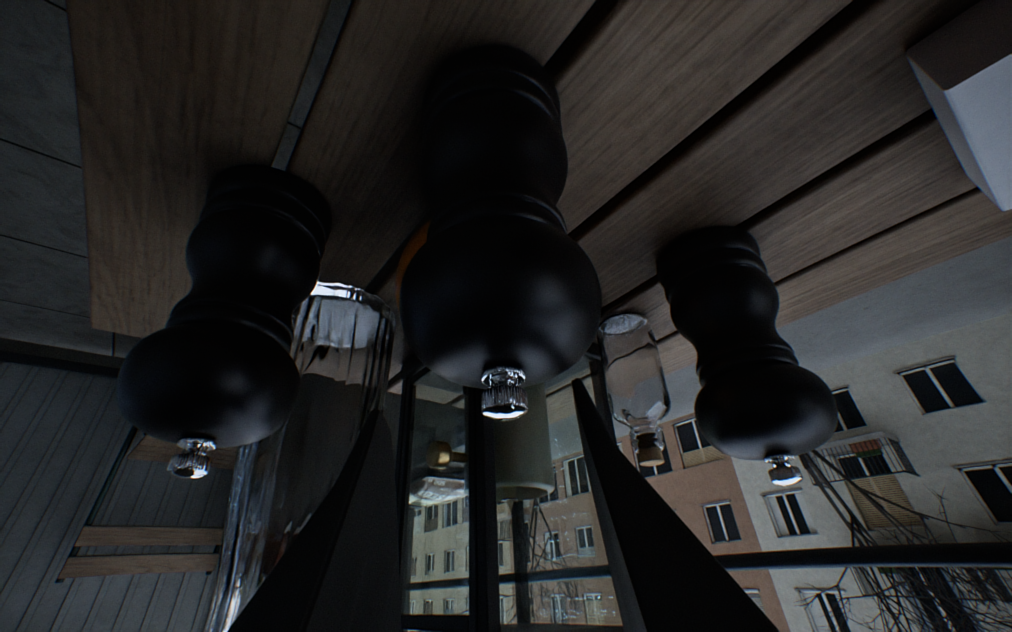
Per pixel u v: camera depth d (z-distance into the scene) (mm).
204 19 153
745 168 213
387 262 285
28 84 924
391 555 137
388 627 130
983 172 188
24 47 868
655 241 255
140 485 1732
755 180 219
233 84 171
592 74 172
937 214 245
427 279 111
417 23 155
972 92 157
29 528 1538
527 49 163
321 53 878
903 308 377
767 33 162
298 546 110
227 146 193
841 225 249
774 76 179
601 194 223
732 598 83
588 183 217
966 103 161
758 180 219
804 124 194
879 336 418
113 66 165
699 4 153
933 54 163
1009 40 149
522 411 113
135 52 161
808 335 412
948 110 169
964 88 156
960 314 388
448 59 165
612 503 103
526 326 107
